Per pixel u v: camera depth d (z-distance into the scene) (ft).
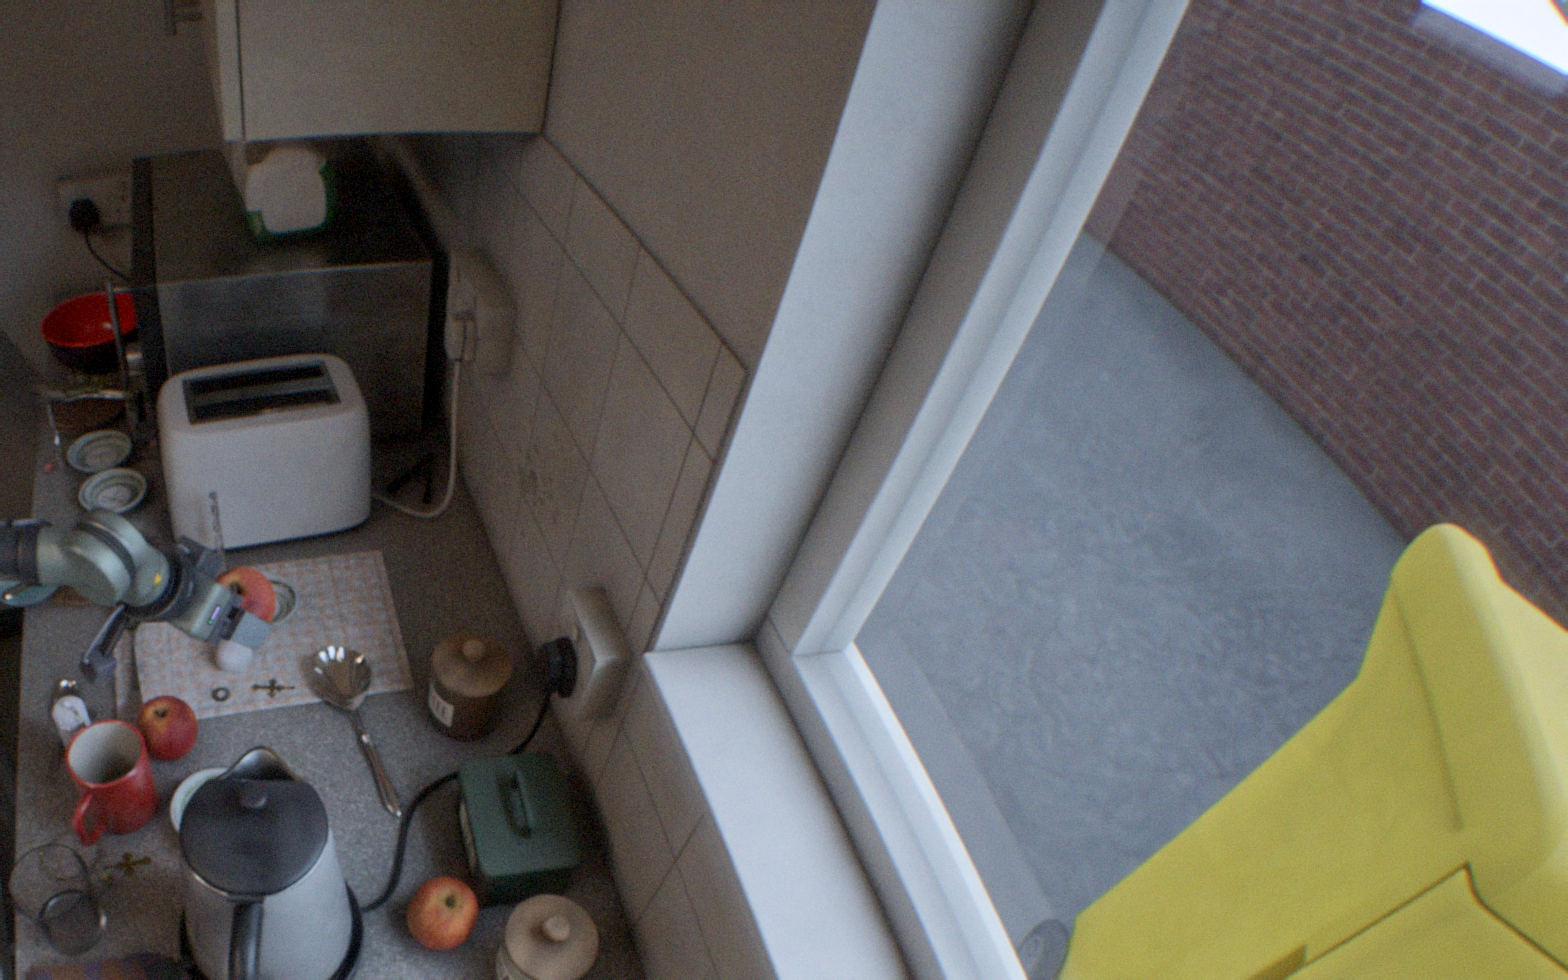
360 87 2.330
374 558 3.875
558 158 2.448
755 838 2.239
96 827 3.071
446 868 3.130
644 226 2.087
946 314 1.554
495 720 3.367
